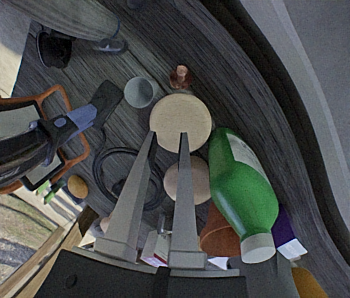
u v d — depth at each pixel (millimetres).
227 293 66
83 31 179
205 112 246
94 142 363
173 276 75
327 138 147
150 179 372
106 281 70
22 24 989
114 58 275
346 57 102
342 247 482
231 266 454
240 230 151
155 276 73
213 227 288
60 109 337
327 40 99
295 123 315
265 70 286
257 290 335
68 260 75
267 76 300
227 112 297
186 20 231
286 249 284
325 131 144
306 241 440
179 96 241
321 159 254
